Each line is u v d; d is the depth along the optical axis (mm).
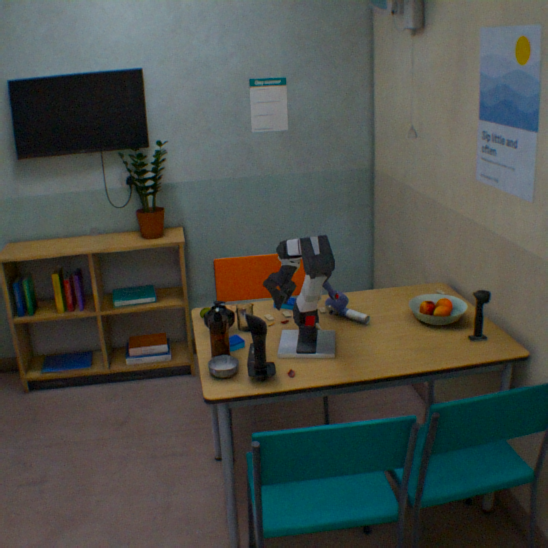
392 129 3316
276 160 3585
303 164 3618
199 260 3701
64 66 3222
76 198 3462
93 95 3228
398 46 3086
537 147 1985
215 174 3552
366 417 3119
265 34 3345
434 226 2906
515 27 2008
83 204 3480
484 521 2340
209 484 2671
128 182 3426
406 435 1665
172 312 3763
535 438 2150
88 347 3746
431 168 2869
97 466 2811
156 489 2646
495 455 2045
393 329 2364
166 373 3605
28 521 2444
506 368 2162
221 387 2011
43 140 3257
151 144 3437
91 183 3450
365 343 2264
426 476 1972
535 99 1956
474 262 2535
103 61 3249
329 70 3466
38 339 3676
